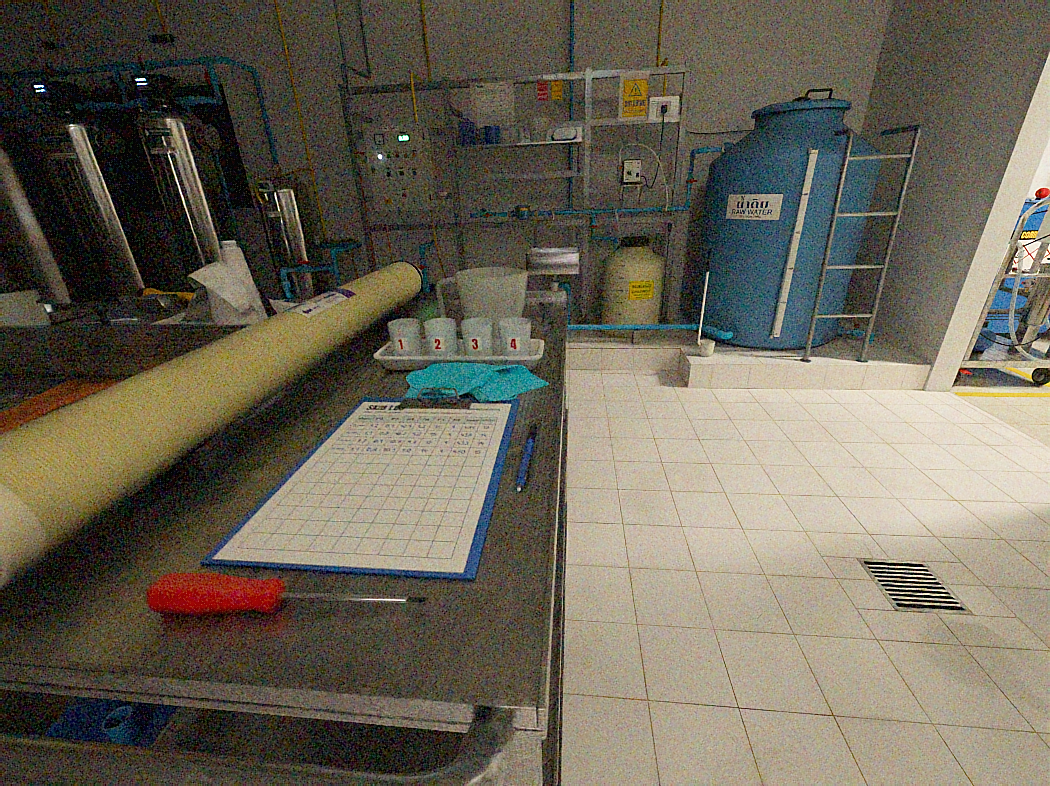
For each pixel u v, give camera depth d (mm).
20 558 324
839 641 1196
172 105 3033
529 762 275
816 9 2882
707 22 2965
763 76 3053
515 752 272
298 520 411
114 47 3383
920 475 1835
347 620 318
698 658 1168
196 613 317
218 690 266
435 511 416
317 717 268
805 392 2575
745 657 1166
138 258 3446
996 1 2127
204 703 274
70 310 1171
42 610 336
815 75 3022
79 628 320
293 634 310
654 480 1870
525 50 3129
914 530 1555
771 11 2908
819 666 1138
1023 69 1996
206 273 855
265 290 4069
